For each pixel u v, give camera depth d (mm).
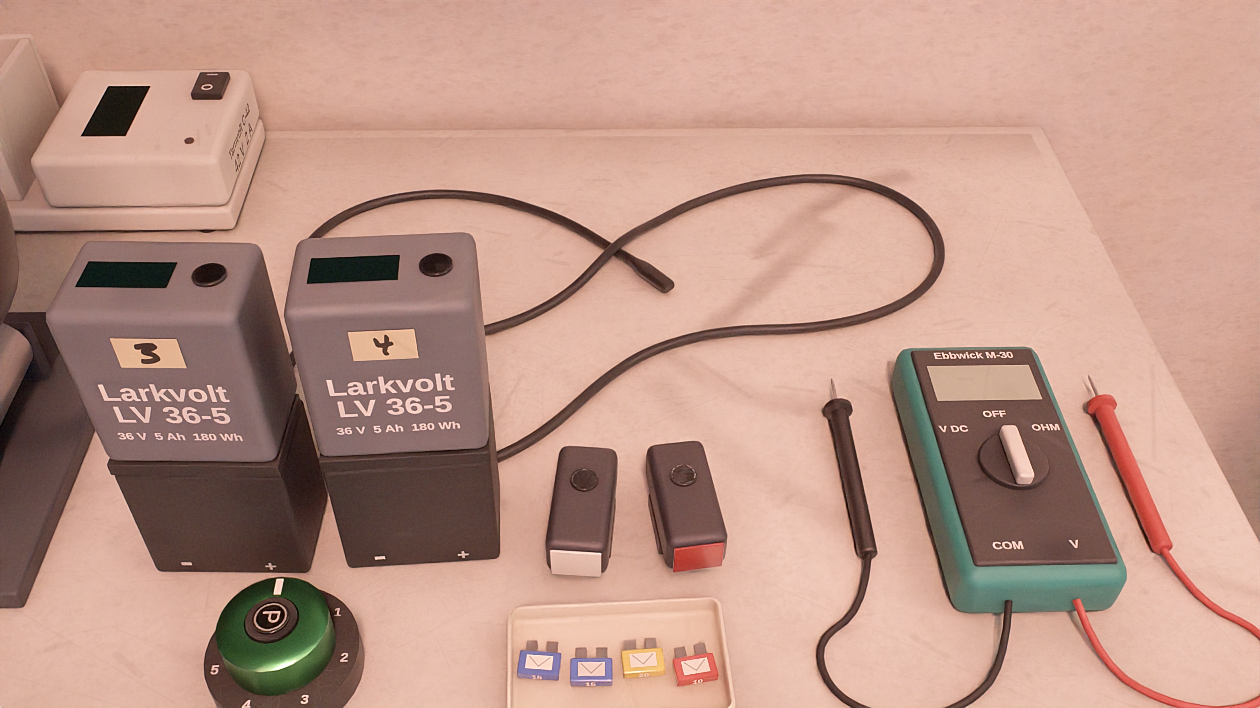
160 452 500
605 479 567
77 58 810
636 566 571
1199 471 622
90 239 748
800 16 807
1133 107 869
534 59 823
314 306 452
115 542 576
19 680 521
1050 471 575
